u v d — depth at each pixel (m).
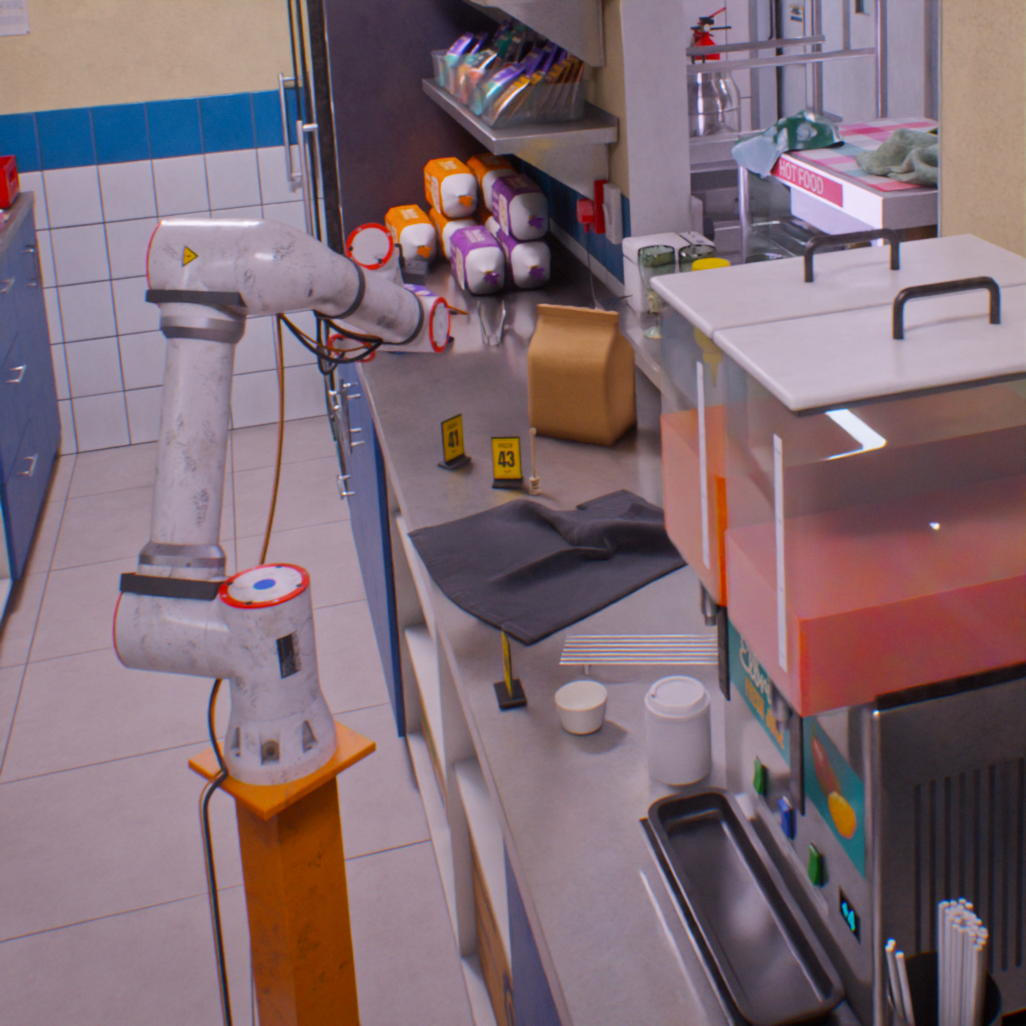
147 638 1.847
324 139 4.376
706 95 4.247
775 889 1.481
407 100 4.426
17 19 5.320
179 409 1.891
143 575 1.860
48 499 5.248
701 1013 1.400
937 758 1.264
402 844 3.236
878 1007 1.297
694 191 3.634
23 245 5.104
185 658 1.838
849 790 1.304
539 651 2.075
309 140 4.970
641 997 1.424
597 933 1.514
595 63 3.434
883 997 1.294
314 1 4.294
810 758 1.395
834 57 3.641
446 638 2.143
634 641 2.053
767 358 1.259
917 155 2.670
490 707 1.941
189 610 1.838
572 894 1.575
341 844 1.927
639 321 3.163
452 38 4.431
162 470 1.889
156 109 5.520
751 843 1.547
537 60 3.630
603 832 1.673
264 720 1.824
